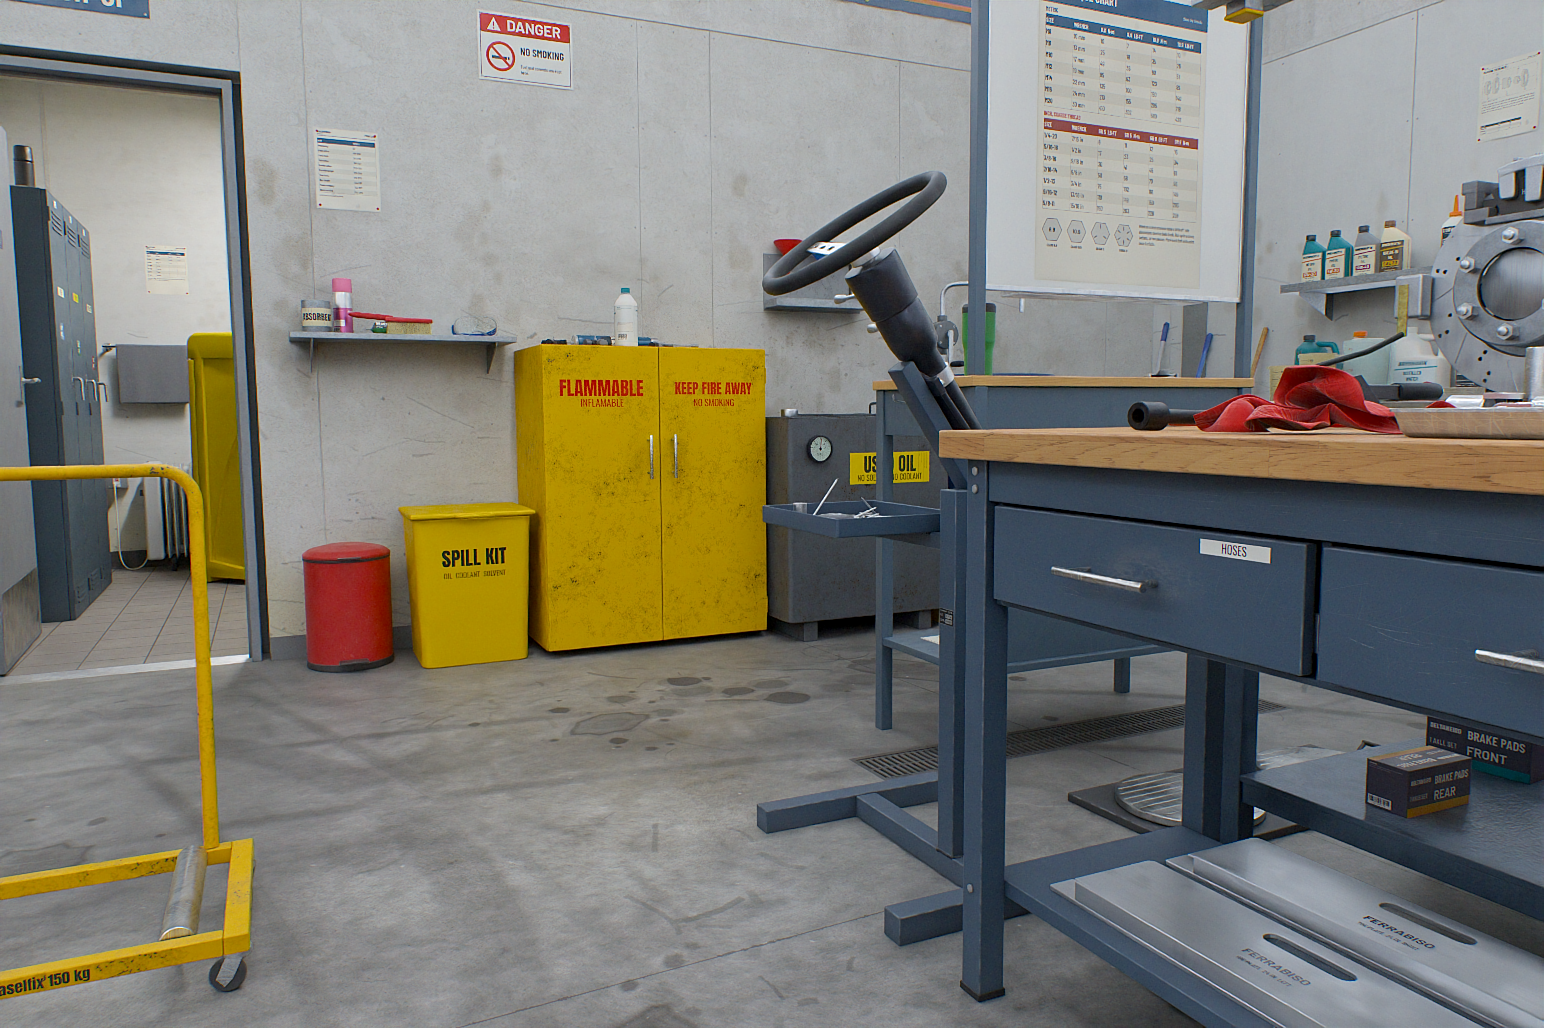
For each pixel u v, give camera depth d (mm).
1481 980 1281
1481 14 3918
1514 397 1191
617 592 3856
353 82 3764
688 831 2225
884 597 2886
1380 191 4303
